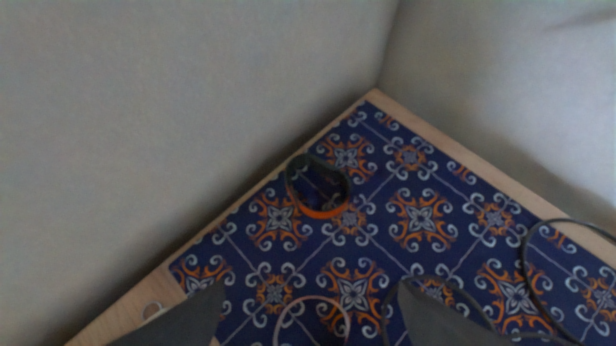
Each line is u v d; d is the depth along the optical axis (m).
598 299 0.246
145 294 0.265
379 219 0.287
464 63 0.306
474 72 0.304
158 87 0.175
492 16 0.257
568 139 0.278
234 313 0.253
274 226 0.289
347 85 0.362
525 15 0.238
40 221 0.178
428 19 0.303
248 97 0.241
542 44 0.243
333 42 0.277
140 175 0.212
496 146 0.345
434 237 0.277
